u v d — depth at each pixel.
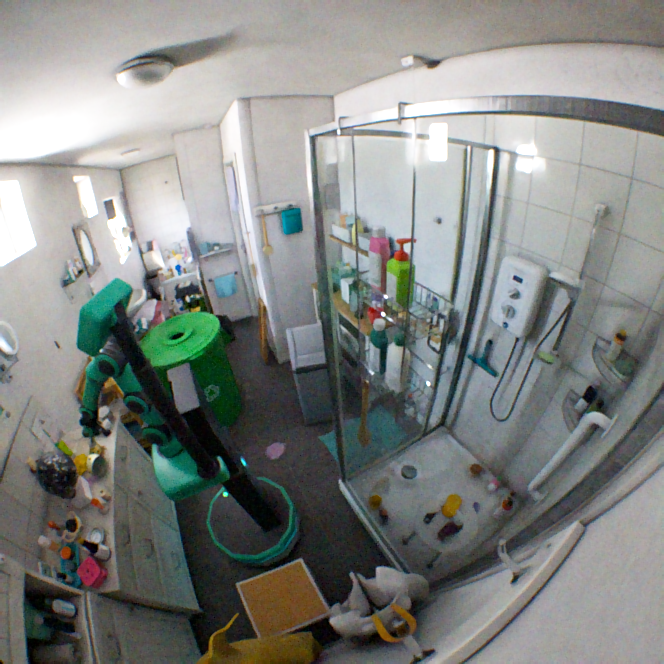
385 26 0.664
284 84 1.383
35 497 0.668
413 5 0.500
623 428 0.363
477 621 0.171
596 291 0.817
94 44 0.354
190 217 2.751
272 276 2.412
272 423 2.268
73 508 0.755
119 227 3.637
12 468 0.603
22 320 0.983
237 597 1.115
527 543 0.369
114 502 0.847
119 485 0.989
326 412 2.198
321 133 0.592
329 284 0.861
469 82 0.919
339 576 1.263
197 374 1.814
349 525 1.543
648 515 0.104
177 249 4.749
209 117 1.932
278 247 2.308
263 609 0.815
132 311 2.487
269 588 0.903
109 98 0.790
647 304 0.636
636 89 0.383
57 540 0.604
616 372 0.694
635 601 0.050
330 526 1.541
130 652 0.403
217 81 1.088
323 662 0.475
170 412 0.626
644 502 0.123
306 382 1.970
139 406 0.698
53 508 0.719
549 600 0.132
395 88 1.302
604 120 0.144
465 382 1.682
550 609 0.116
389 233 1.913
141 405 0.700
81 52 0.354
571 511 0.283
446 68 0.971
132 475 1.167
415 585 0.592
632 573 0.071
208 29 0.538
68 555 0.551
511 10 0.412
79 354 1.625
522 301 1.062
